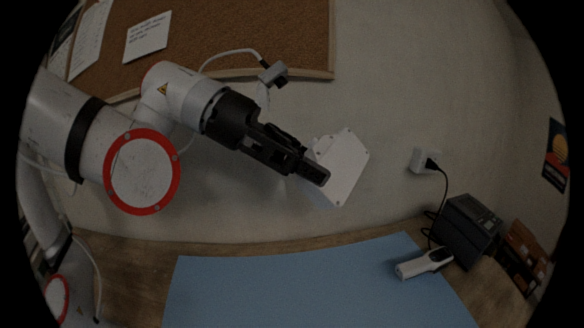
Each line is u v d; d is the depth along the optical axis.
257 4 0.253
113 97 0.251
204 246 0.472
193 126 0.209
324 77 0.351
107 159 0.087
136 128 0.103
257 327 0.272
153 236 0.459
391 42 0.340
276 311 0.313
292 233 0.540
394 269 0.404
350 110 0.412
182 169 0.395
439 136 0.499
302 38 0.309
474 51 0.351
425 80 0.401
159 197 0.134
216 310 0.294
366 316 0.289
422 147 0.481
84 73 0.172
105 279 0.241
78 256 0.126
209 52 0.287
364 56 0.354
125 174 0.104
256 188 0.455
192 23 0.242
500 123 0.580
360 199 0.534
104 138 0.085
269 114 0.384
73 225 0.349
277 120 0.394
